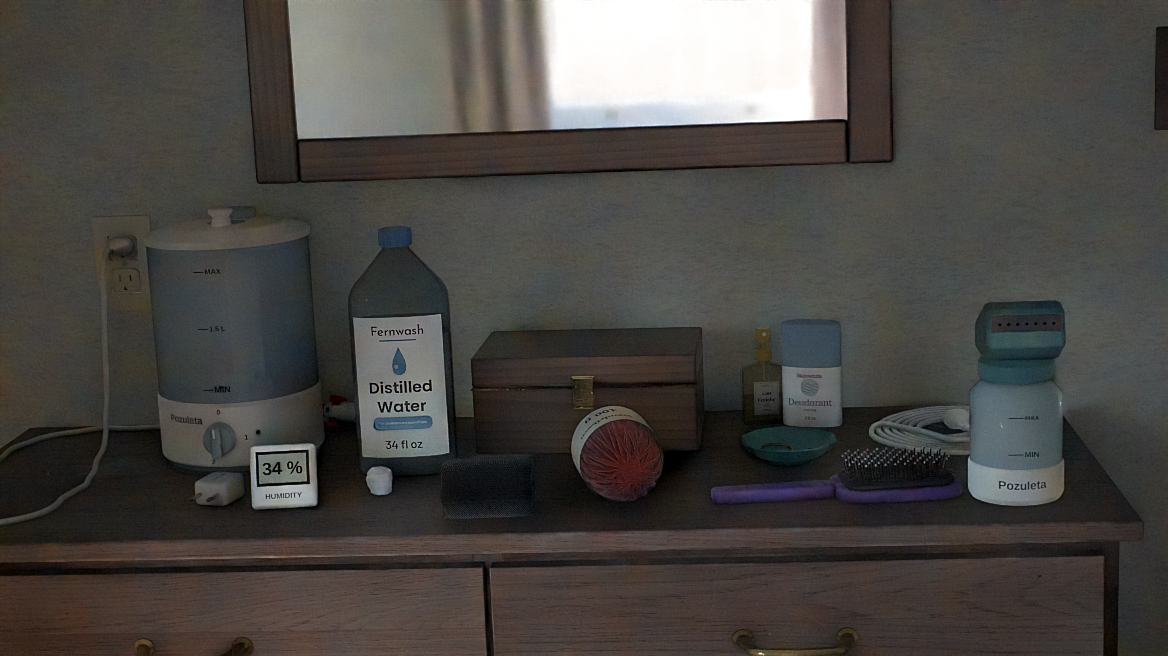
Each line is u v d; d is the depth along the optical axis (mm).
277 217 2000
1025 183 2071
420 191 2121
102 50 2115
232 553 1722
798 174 2087
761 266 2111
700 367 2023
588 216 2113
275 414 1940
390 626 1741
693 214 2104
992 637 1702
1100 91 2046
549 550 1700
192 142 2129
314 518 1774
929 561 1692
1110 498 1725
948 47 2048
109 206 2151
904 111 2065
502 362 1957
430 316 1870
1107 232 2075
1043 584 1689
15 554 1738
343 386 2173
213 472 1863
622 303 2130
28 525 1791
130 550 1729
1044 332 1665
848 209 2091
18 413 2208
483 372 1961
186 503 1843
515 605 1729
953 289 2100
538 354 1968
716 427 2050
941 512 1706
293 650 1753
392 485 1876
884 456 1903
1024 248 2086
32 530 1774
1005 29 2040
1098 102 2048
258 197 2136
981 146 2067
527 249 2126
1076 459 1860
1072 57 2041
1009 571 1689
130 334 2179
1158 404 2110
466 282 2139
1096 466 1832
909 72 2056
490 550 1704
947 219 2085
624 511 1753
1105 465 2128
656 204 2105
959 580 1694
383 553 1712
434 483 1876
